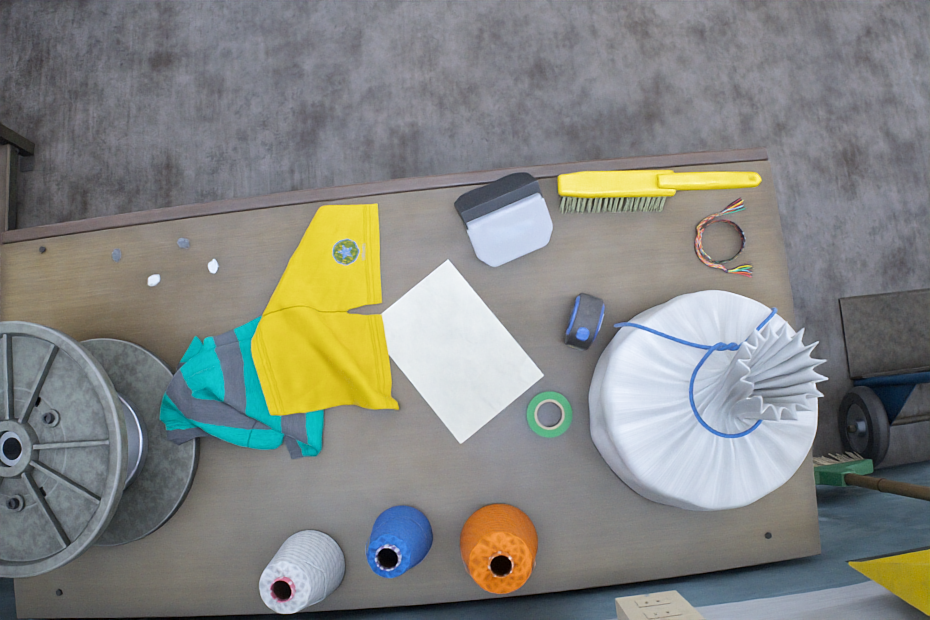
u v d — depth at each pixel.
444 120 1.908
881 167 1.862
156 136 1.928
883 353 1.794
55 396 0.808
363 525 1.005
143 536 0.991
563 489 1.004
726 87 1.900
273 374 1.010
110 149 1.928
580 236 1.046
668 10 1.932
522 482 1.007
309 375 1.011
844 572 0.904
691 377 0.821
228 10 1.969
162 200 1.904
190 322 1.047
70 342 0.800
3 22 1.993
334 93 1.926
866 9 1.920
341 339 1.029
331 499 1.011
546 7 1.941
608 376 0.880
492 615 0.939
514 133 1.898
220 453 1.023
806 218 1.850
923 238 1.834
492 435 1.016
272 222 1.062
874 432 1.592
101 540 0.990
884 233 1.839
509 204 1.055
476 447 1.014
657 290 1.034
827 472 1.358
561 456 1.010
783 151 1.874
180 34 1.964
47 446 0.789
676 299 0.924
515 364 1.025
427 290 1.042
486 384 1.023
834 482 1.336
